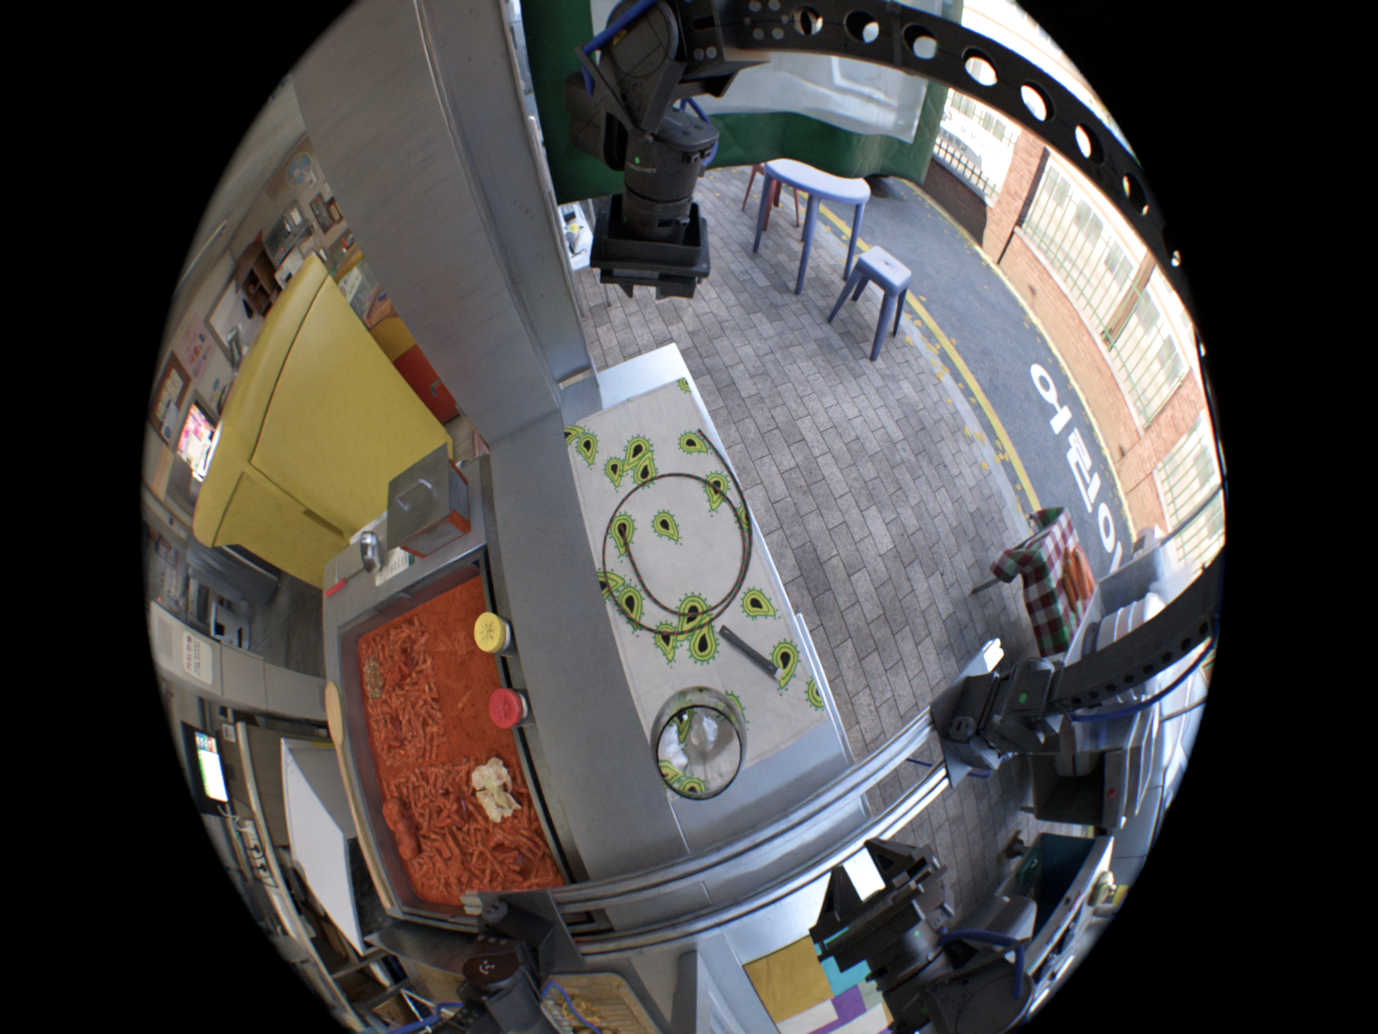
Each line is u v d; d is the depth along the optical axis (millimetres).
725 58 90
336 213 1559
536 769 467
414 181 200
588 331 1936
